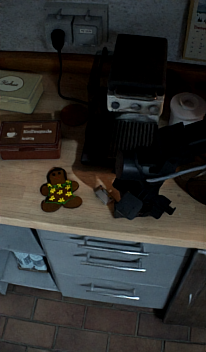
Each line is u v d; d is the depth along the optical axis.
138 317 1.735
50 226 0.999
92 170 1.079
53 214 1.004
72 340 1.675
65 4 1.123
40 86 1.228
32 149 1.051
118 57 0.917
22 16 1.194
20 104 1.180
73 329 1.704
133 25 1.169
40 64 1.302
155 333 1.683
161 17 1.127
